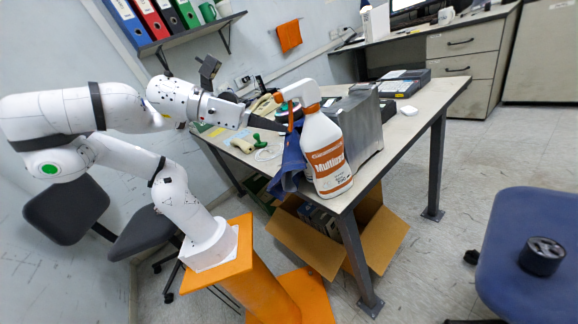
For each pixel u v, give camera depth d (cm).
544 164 112.9
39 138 34.3
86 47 117.8
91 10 114.0
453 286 84.6
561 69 129.7
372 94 46.2
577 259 45.4
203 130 138.1
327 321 89.0
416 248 101.3
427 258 96.1
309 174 53.1
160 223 117.6
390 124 64.3
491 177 117.8
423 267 93.8
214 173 183.5
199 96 40.3
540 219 53.8
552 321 39.5
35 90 110.8
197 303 119.0
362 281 73.8
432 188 100.4
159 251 168.6
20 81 107.0
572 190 97.7
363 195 47.1
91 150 42.7
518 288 44.7
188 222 51.0
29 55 106.6
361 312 88.4
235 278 60.6
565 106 141.0
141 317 124.6
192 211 51.0
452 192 118.8
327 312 91.7
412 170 143.0
